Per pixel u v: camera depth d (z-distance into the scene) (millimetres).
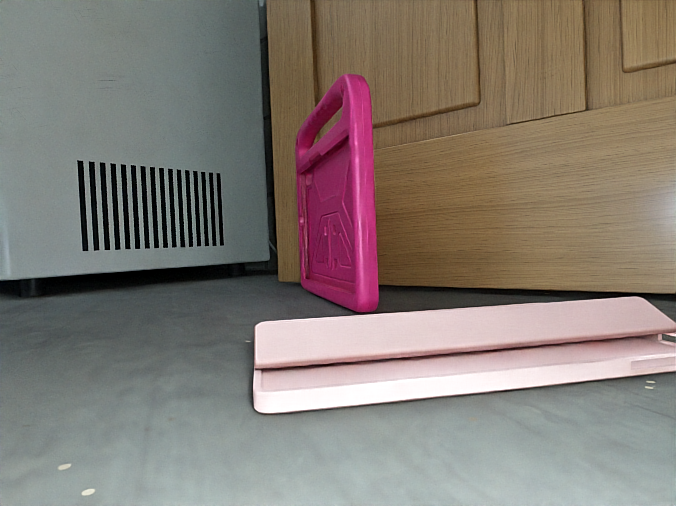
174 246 966
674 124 451
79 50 827
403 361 259
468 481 139
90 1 840
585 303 280
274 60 797
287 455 162
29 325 480
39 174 780
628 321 265
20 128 759
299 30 757
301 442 172
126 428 191
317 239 635
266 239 1152
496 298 544
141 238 914
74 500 136
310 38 743
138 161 910
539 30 525
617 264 490
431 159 621
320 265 626
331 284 574
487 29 573
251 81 1117
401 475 145
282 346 235
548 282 536
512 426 178
